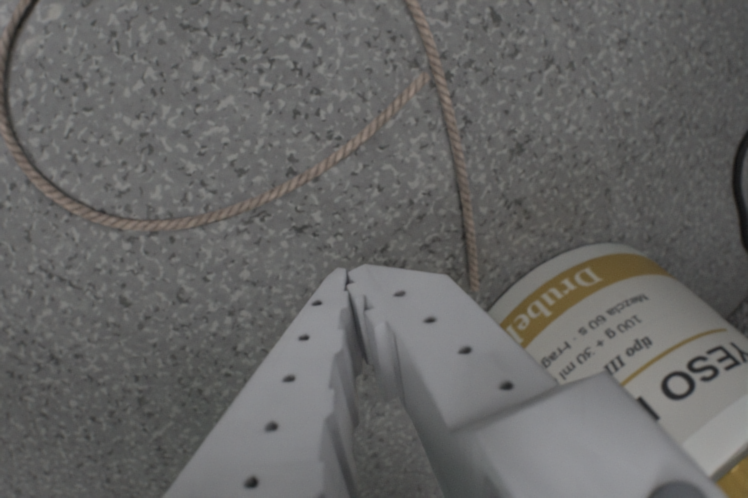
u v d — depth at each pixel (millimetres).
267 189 208
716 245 318
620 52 227
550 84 224
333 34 187
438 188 232
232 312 229
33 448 228
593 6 212
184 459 260
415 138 217
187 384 239
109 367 222
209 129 190
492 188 240
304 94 195
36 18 149
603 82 232
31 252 186
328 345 89
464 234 247
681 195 284
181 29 169
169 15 165
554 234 265
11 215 177
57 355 210
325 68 192
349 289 102
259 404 78
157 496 268
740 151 280
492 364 78
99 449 241
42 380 213
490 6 199
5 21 145
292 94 193
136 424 241
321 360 86
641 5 218
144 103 177
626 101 241
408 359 85
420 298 96
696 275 324
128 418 238
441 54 203
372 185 221
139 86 174
